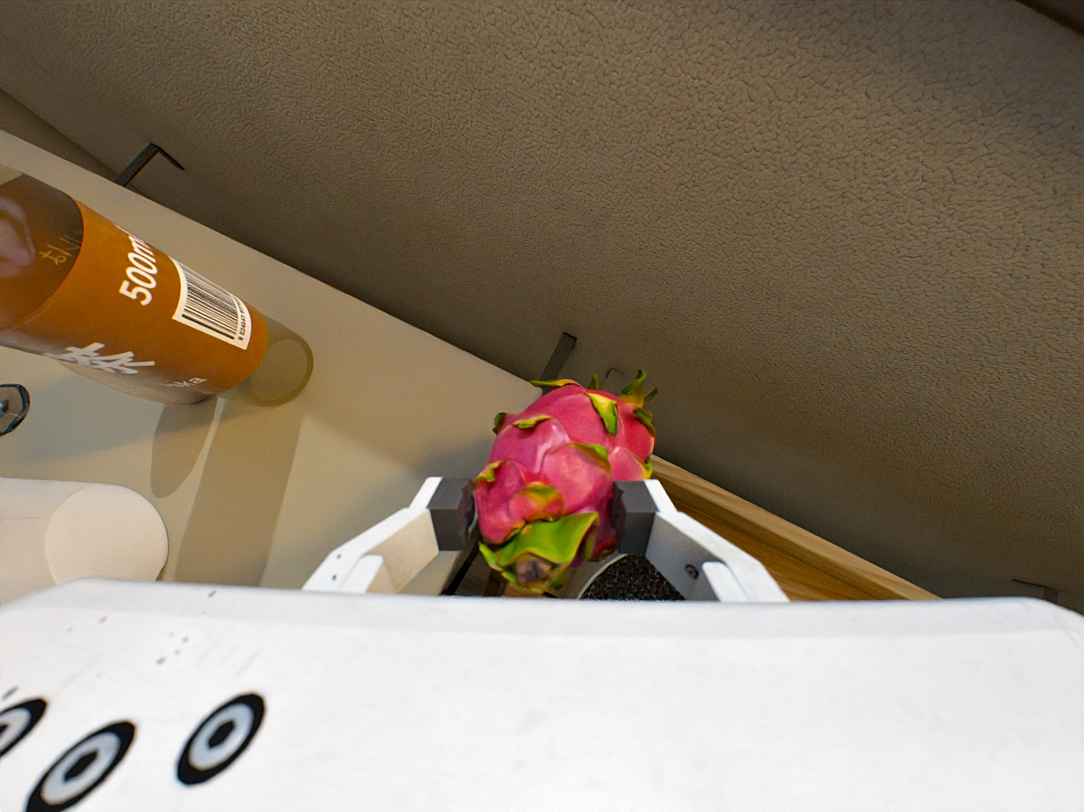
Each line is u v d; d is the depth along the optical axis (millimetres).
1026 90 101
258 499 212
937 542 515
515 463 92
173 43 276
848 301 213
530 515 83
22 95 573
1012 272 151
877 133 133
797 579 330
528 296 419
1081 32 80
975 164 125
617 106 173
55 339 108
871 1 103
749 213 193
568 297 377
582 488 92
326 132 301
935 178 136
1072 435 213
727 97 148
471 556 919
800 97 135
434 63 196
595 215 250
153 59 309
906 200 149
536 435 101
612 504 95
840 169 151
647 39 142
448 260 429
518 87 188
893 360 237
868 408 301
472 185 281
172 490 211
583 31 150
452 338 783
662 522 75
